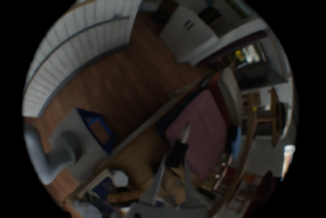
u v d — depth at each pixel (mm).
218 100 355
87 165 245
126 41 837
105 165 199
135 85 1035
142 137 261
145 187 240
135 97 1024
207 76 481
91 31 327
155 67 1193
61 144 150
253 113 297
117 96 922
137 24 1096
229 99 295
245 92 996
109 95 877
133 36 1051
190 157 212
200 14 884
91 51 564
